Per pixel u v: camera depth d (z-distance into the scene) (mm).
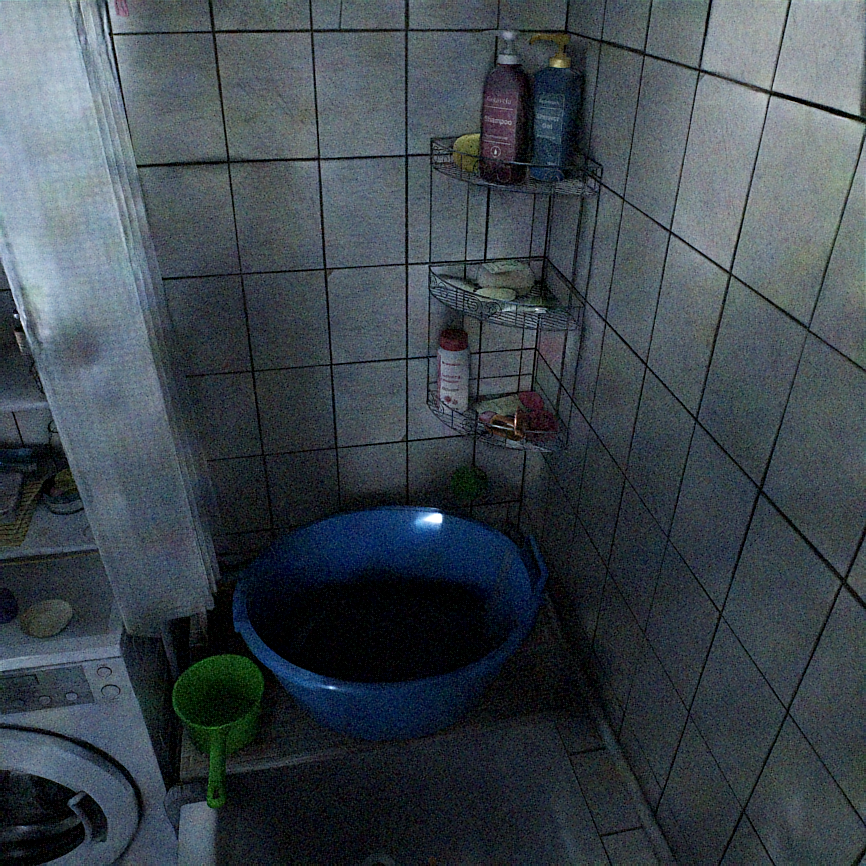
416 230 1455
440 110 1346
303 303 1487
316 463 1693
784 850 903
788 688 870
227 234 1385
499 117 1211
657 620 1193
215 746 1258
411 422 1686
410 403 1659
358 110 1318
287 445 1652
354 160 1362
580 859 1235
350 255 1455
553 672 1528
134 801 1380
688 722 1120
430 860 1432
